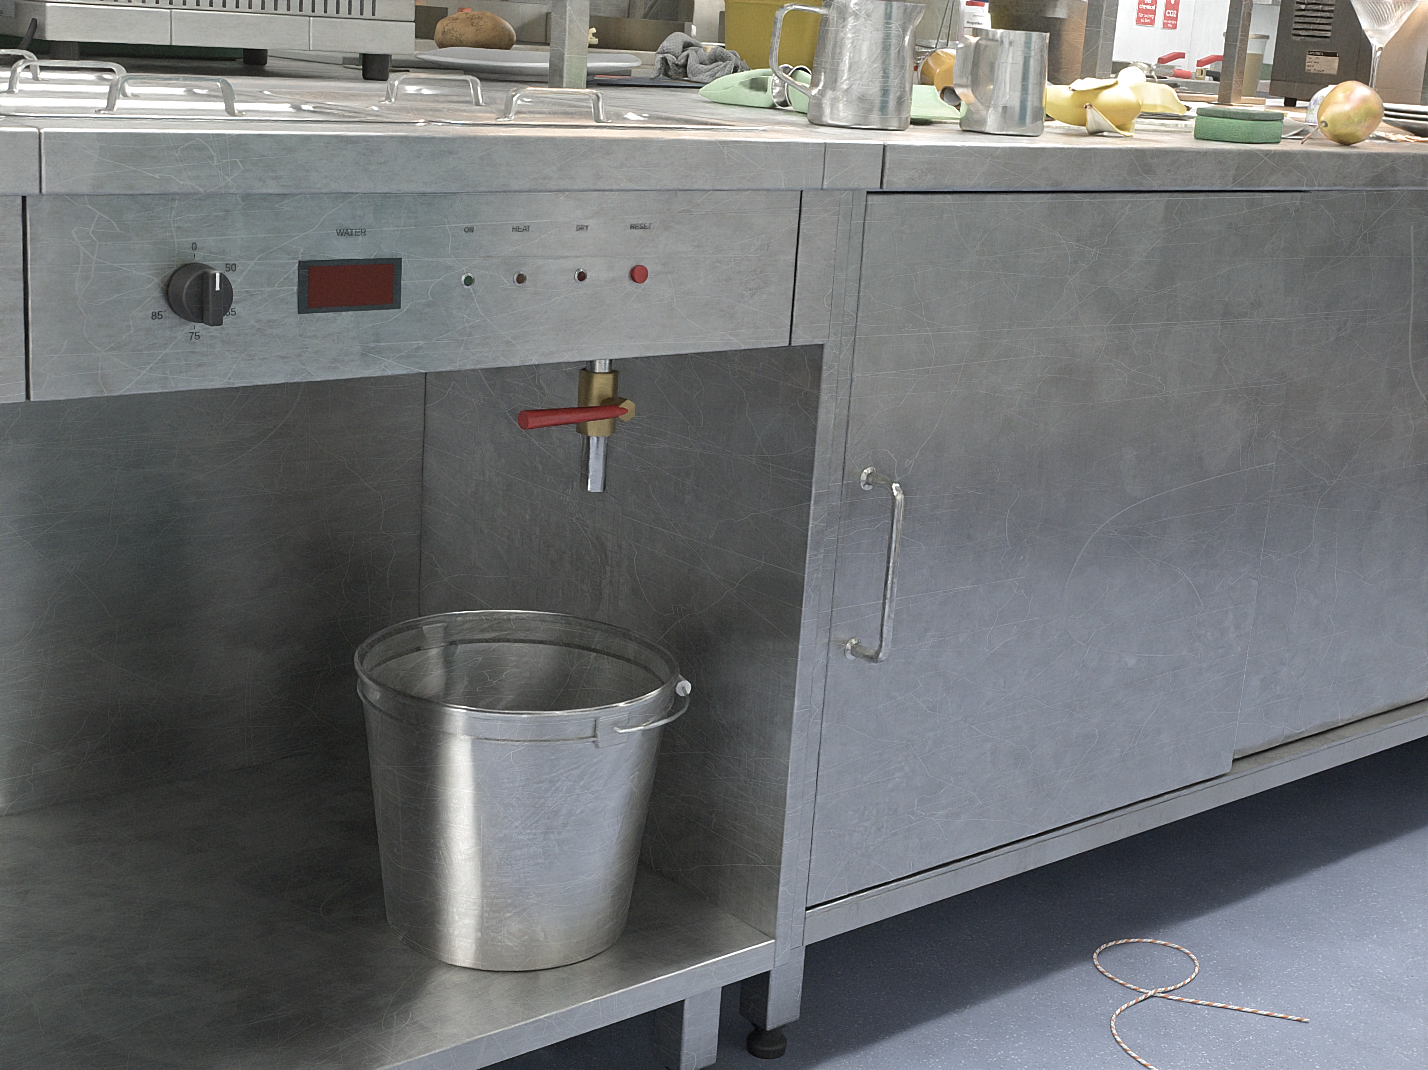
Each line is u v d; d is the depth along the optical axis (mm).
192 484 1998
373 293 1362
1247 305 2078
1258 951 2256
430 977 1690
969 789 1969
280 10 1970
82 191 1188
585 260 1475
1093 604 2029
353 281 1350
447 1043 1585
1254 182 1949
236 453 2022
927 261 1749
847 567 1777
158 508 1980
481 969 1709
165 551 1997
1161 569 2092
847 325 1701
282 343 1328
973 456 1852
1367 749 2469
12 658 1918
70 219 1213
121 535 1961
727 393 1767
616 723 1651
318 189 1290
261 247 1301
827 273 1638
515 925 1692
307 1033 1585
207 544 2026
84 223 1219
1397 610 2483
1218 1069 1988
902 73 1763
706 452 1799
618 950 1763
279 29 1974
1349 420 2303
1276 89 3694
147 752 2038
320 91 1718
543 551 2016
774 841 1790
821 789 1826
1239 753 2321
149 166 1211
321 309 1340
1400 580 2469
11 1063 1509
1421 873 2505
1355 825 2648
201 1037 1567
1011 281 1828
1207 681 2200
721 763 1835
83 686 1974
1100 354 1938
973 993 2113
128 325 1254
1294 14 3645
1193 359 2039
